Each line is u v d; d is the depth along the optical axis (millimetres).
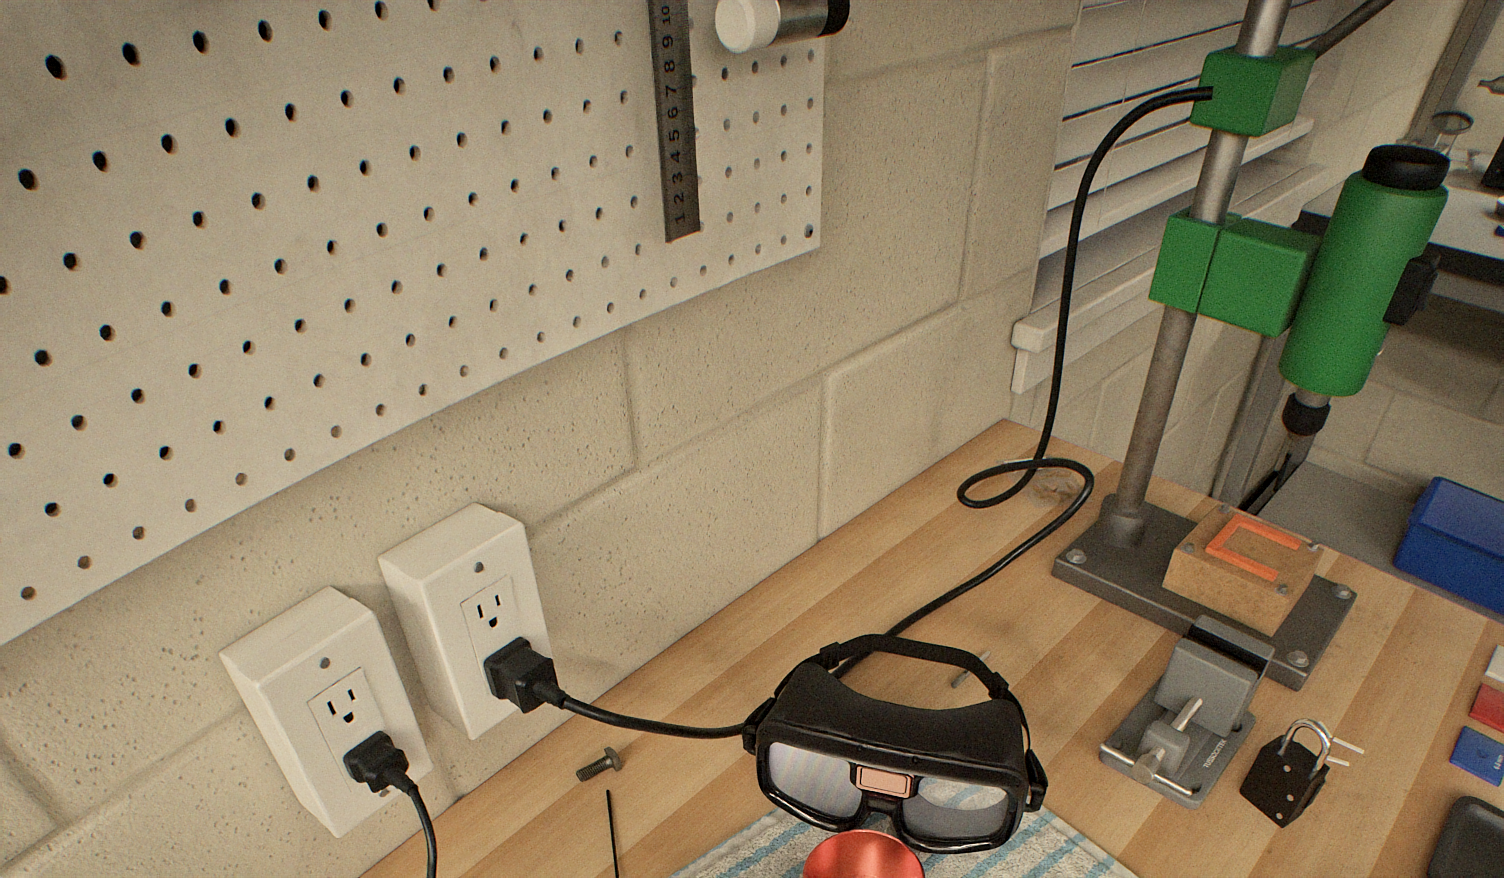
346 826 520
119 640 404
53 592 349
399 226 378
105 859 454
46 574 344
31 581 340
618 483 611
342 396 404
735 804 641
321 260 361
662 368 578
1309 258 558
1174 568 738
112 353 321
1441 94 1675
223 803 497
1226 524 743
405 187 370
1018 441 949
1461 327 1891
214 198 318
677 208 445
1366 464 2218
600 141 427
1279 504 2133
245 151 317
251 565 438
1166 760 619
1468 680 719
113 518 353
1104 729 682
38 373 305
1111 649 738
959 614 765
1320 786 600
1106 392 1172
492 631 529
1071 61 722
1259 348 1666
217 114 304
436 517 510
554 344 478
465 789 650
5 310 288
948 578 796
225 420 368
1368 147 1559
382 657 479
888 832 619
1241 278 583
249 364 363
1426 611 777
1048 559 814
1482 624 767
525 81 382
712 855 610
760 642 745
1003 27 635
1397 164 490
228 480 383
